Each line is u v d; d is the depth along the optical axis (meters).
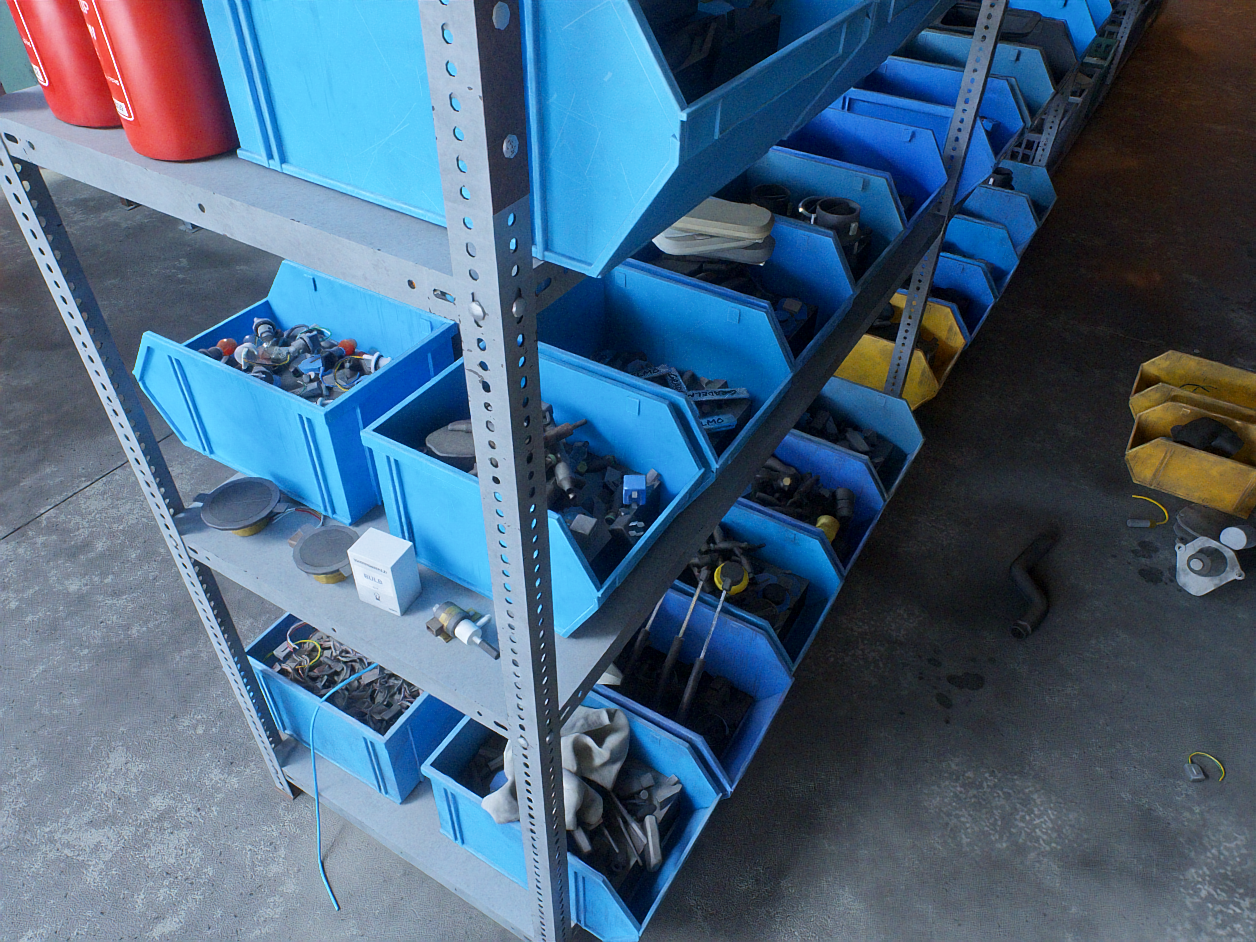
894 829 1.624
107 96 0.811
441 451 1.091
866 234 1.693
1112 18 4.519
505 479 0.745
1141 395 2.442
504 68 0.543
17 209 0.925
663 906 1.517
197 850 1.579
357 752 1.505
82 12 0.768
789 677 1.596
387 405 1.200
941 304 2.399
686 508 1.270
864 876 1.561
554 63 0.564
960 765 1.721
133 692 1.816
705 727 1.615
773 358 1.322
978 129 1.880
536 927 1.340
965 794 1.677
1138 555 2.140
